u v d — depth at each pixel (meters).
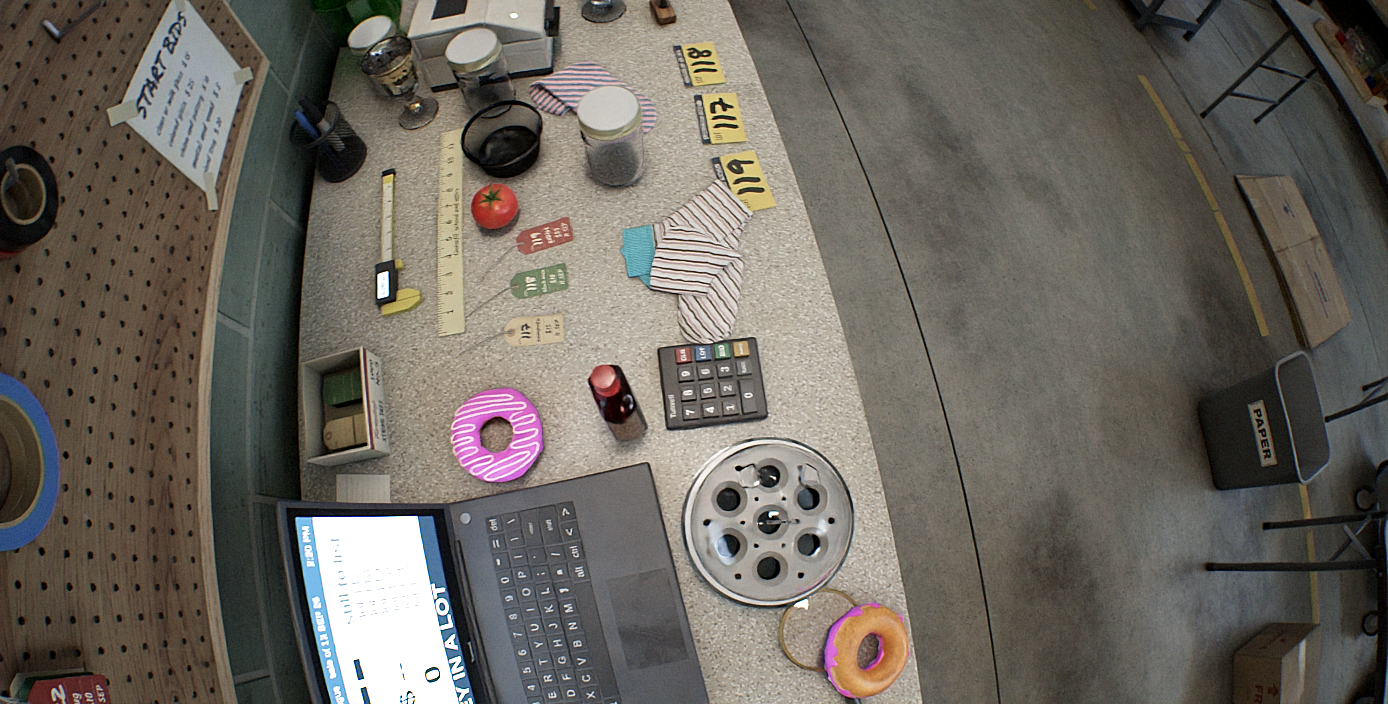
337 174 0.712
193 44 0.440
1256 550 1.185
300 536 0.382
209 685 0.350
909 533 1.283
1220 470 1.236
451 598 0.525
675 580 0.555
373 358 0.625
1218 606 1.145
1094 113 1.696
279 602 0.528
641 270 0.670
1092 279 1.483
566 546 0.565
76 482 0.271
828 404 0.625
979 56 1.759
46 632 0.198
